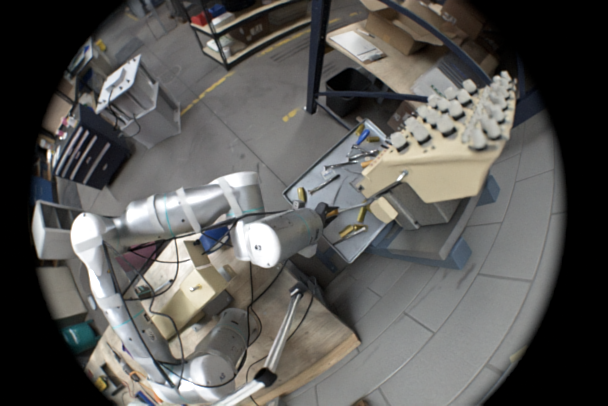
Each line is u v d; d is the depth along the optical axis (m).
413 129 0.262
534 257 0.222
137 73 1.036
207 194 0.435
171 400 0.248
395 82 0.924
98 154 1.250
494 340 0.200
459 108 0.214
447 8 0.877
